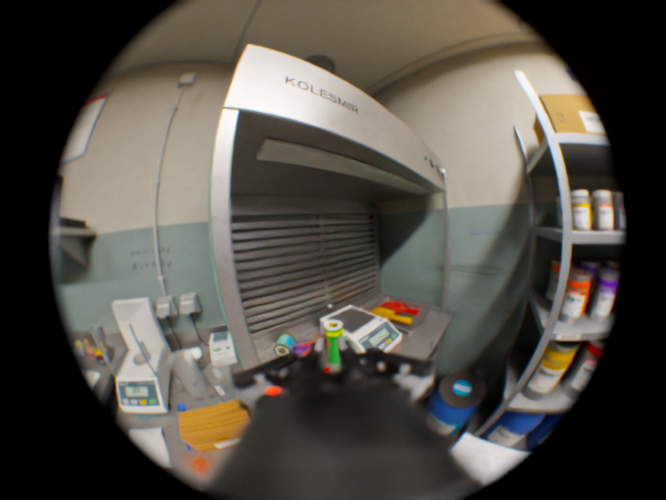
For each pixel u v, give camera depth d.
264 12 0.213
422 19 0.249
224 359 0.443
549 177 0.304
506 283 0.545
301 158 0.310
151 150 0.364
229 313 0.149
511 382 0.263
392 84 0.871
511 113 0.368
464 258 0.740
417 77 0.716
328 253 0.846
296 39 0.456
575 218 0.129
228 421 0.167
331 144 0.283
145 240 0.394
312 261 0.784
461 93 0.547
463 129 0.622
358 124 0.285
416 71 0.690
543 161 0.233
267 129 0.205
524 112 0.301
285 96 0.183
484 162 0.583
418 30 0.339
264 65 0.151
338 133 0.251
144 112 0.266
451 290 0.803
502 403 0.201
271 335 0.635
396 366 0.085
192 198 0.543
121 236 0.300
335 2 0.217
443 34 0.305
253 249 0.643
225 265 0.150
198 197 0.562
